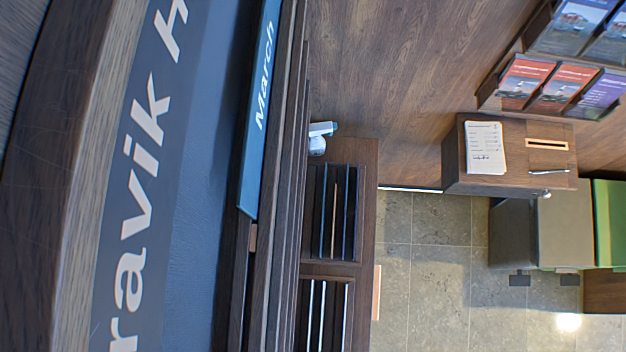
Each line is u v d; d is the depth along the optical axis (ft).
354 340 3.978
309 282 4.034
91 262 0.430
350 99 4.077
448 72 3.433
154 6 0.681
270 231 1.299
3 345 0.346
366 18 2.840
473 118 4.128
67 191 0.388
